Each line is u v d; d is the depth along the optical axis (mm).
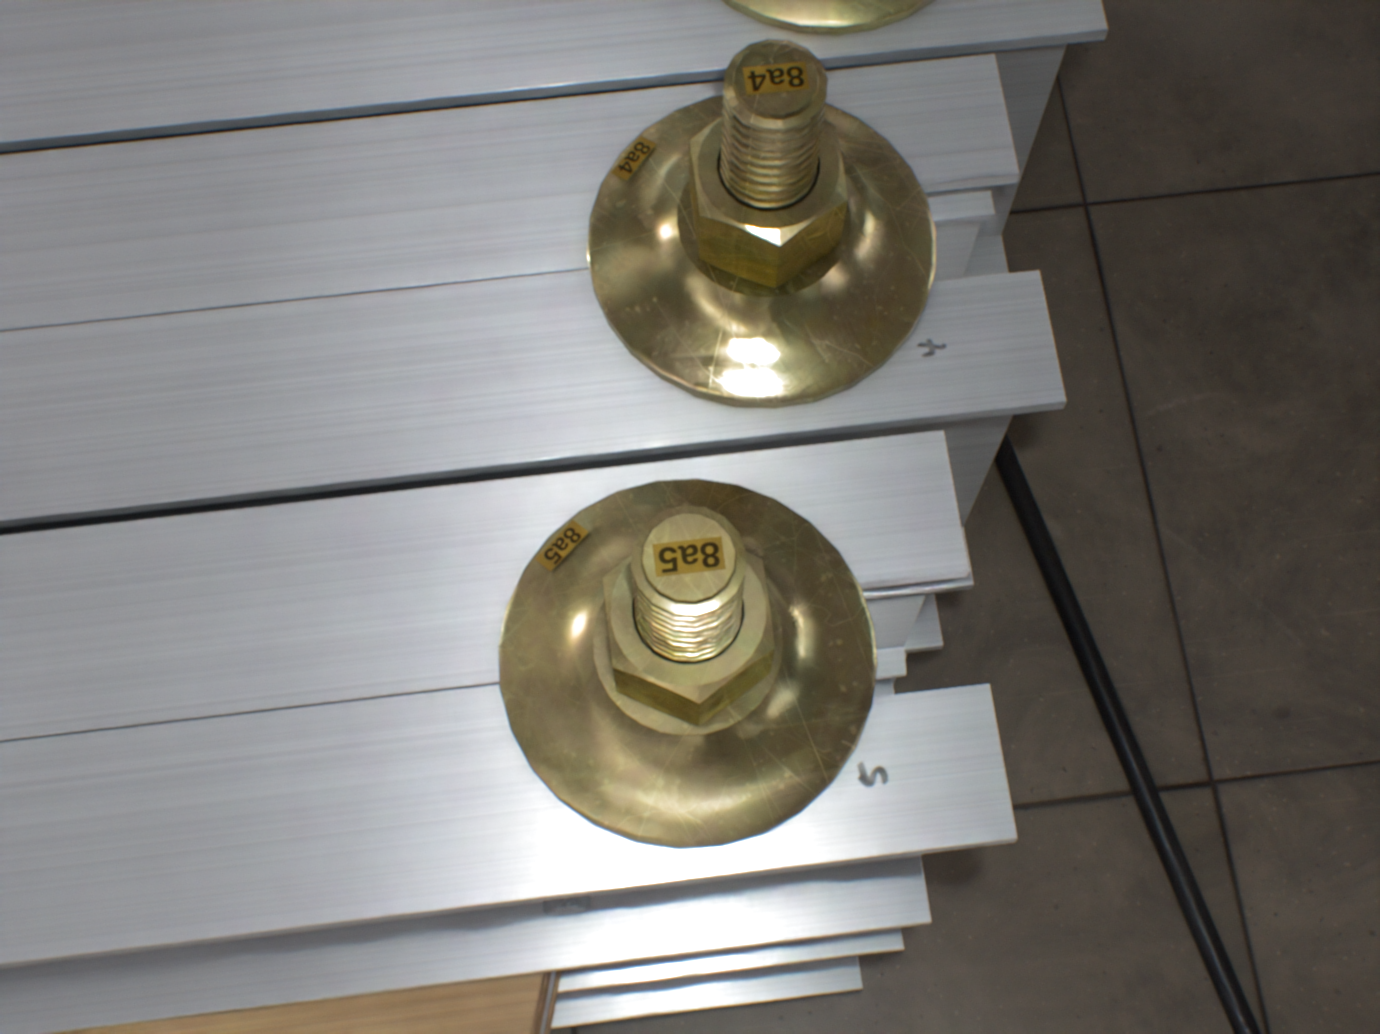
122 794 662
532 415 714
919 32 774
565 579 679
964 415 718
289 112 759
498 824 660
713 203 671
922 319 729
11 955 643
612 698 649
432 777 665
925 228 733
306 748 669
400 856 656
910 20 776
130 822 659
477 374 720
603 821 652
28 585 689
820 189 674
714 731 646
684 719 642
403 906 650
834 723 663
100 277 733
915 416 715
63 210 743
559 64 768
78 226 740
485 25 774
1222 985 1327
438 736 671
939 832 660
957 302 732
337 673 678
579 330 726
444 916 886
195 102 760
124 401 714
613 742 654
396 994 882
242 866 654
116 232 739
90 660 679
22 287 731
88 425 711
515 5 777
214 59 767
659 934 884
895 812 662
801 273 707
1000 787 666
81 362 720
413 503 701
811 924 886
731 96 623
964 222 833
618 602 620
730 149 650
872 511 701
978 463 867
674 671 612
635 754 653
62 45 769
